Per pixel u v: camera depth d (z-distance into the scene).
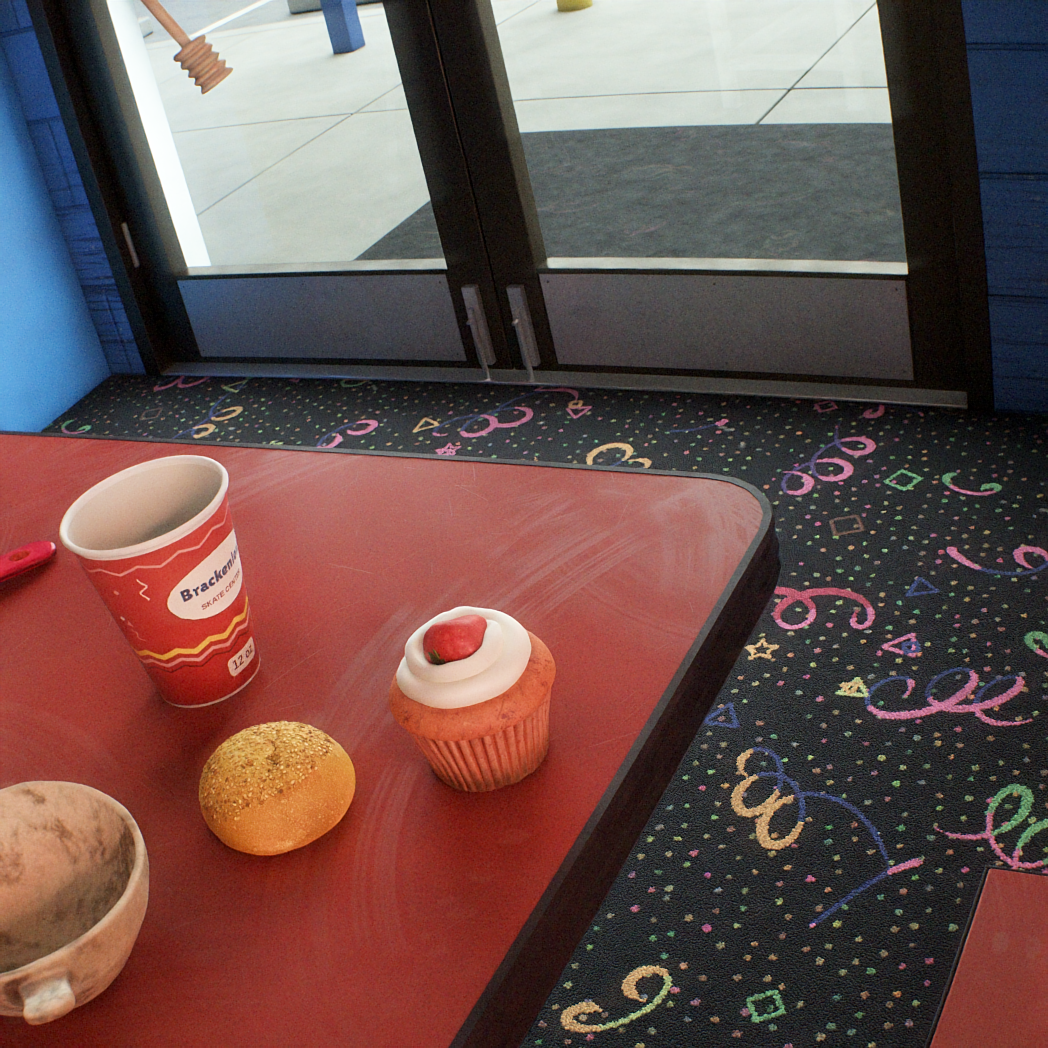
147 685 0.781
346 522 0.884
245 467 0.974
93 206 2.893
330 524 0.886
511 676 0.629
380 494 0.904
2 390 2.884
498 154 2.459
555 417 2.557
